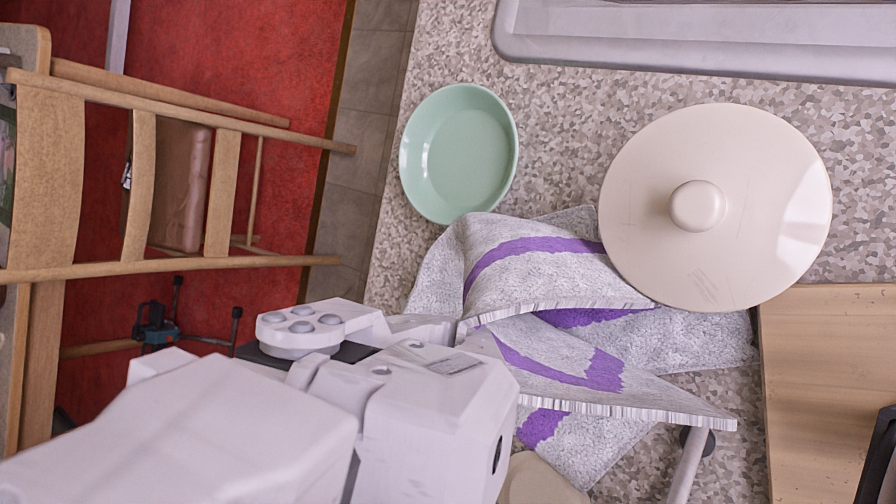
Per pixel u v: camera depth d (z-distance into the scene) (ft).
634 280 0.757
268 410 0.241
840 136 0.784
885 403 0.723
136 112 3.508
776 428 0.795
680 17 0.898
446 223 1.097
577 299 0.675
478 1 1.131
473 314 0.614
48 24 9.449
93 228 8.549
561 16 1.018
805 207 0.637
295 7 5.725
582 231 0.971
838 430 0.753
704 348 0.879
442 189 1.171
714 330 0.870
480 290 0.672
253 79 6.154
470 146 1.128
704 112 0.702
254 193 5.258
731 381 0.869
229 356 6.347
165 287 7.320
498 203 1.030
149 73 7.485
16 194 2.914
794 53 0.804
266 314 0.408
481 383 0.364
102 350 6.602
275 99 5.935
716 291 0.692
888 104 0.753
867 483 0.506
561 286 0.690
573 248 0.817
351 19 5.243
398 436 0.312
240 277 6.347
